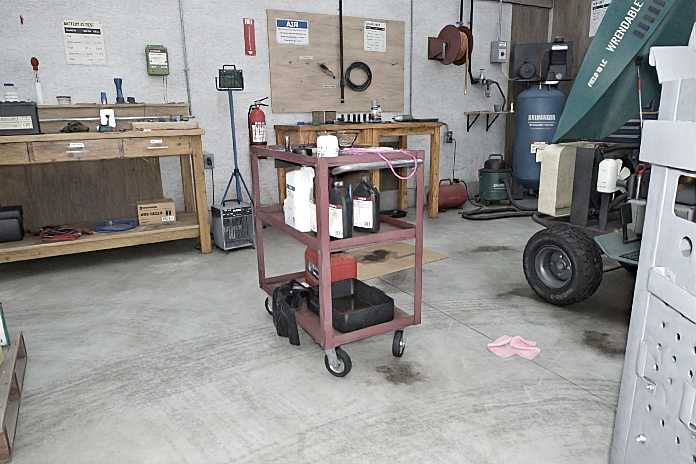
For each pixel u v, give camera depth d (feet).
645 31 6.656
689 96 2.437
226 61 12.554
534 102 16.203
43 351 6.633
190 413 5.198
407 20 14.962
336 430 4.881
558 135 8.268
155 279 9.545
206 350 6.605
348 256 7.099
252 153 7.096
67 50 10.777
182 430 4.915
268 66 13.126
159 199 11.762
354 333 5.779
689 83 2.436
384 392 5.536
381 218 6.750
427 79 15.797
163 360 6.348
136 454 4.566
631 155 8.426
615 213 8.841
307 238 5.642
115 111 11.048
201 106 12.484
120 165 11.805
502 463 4.369
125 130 10.301
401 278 9.356
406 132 13.476
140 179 12.099
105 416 5.160
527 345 6.548
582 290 7.352
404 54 15.166
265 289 7.470
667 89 2.615
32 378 5.937
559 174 9.074
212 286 9.098
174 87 12.066
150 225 11.129
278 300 6.833
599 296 8.254
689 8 7.517
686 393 2.310
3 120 9.253
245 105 13.042
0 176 10.637
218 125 12.800
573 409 5.139
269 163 13.727
